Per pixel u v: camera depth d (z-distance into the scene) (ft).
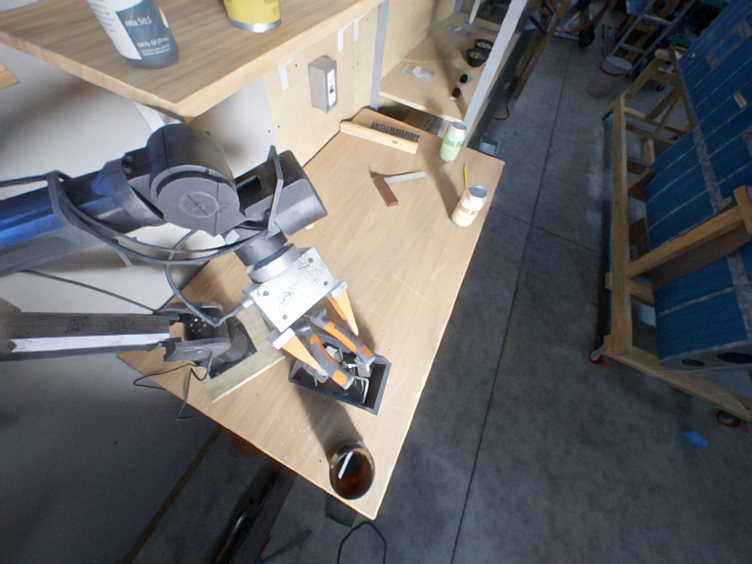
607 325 5.610
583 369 5.082
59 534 2.017
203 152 0.647
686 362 4.063
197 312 0.863
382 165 2.932
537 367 5.011
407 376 1.861
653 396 4.958
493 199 7.174
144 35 0.682
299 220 0.893
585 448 4.412
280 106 2.147
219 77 0.766
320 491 3.798
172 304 1.304
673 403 4.930
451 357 4.942
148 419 2.375
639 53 12.199
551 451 4.341
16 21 0.812
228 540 2.557
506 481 4.078
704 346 3.621
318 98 2.411
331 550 3.509
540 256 6.357
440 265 2.352
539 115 9.627
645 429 4.654
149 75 0.737
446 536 3.693
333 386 1.769
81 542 2.281
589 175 8.146
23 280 1.182
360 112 3.394
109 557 2.774
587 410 4.716
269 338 1.033
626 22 14.966
